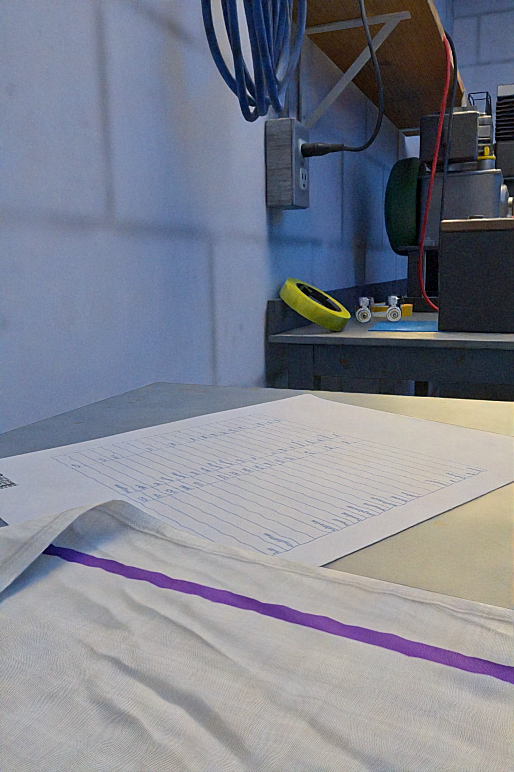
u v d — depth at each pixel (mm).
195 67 719
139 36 615
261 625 194
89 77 549
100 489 317
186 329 731
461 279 913
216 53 666
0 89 458
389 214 1343
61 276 529
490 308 905
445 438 396
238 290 858
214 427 434
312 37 1055
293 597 210
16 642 187
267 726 151
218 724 152
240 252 858
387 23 971
